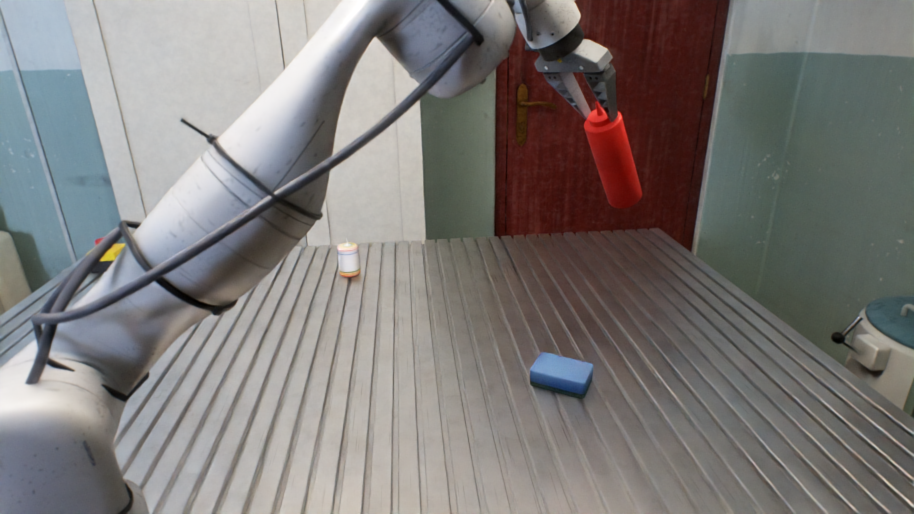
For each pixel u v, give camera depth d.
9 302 2.025
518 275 1.397
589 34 2.068
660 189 2.323
